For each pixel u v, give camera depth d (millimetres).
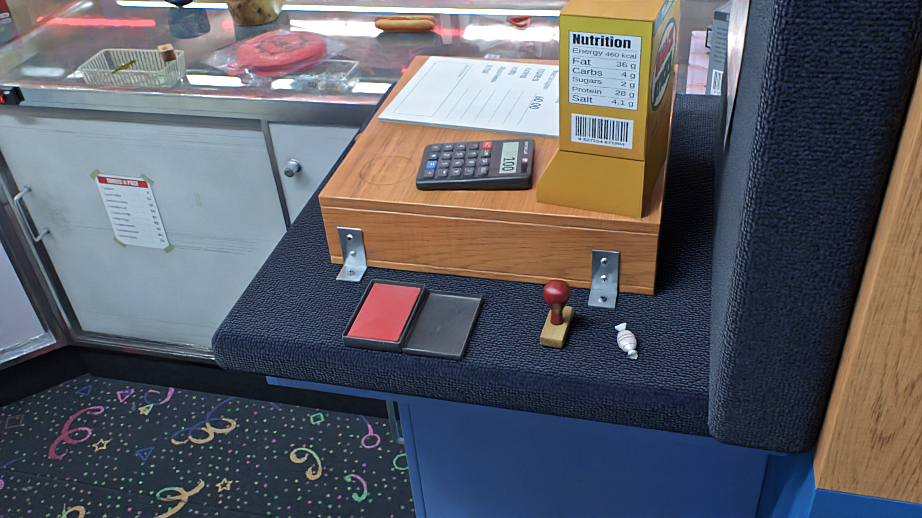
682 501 1208
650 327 975
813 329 711
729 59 1029
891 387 702
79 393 2474
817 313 701
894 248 625
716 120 1357
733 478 1154
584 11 857
